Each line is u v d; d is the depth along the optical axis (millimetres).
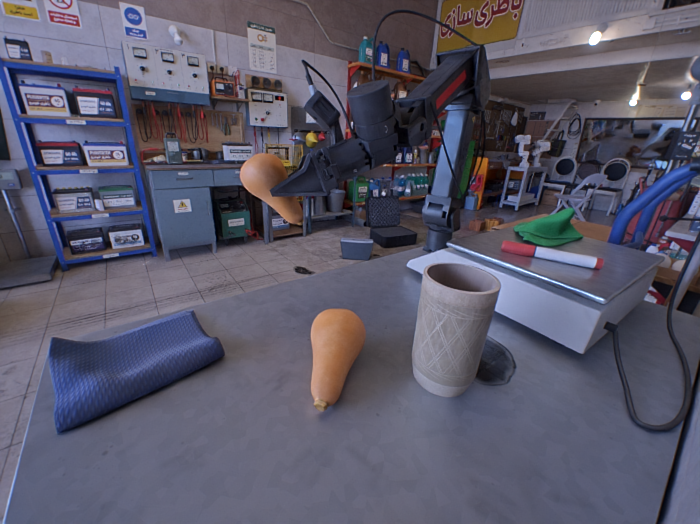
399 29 3952
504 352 397
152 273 2443
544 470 252
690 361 394
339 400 313
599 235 816
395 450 264
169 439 263
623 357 397
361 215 4218
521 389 338
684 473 237
